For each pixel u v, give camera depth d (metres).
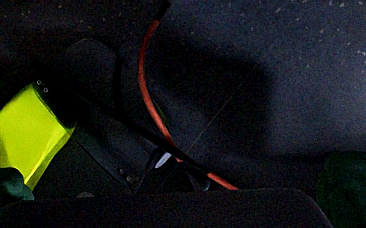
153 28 0.177
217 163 0.201
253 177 0.200
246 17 0.180
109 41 0.192
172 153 0.170
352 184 0.137
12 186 0.138
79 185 0.215
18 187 0.141
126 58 0.193
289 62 0.183
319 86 0.184
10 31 0.197
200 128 0.197
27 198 0.144
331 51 0.179
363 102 0.183
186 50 0.188
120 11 0.187
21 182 0.145
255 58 0.185
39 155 0.177
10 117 0.177
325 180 0.145
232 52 0.185
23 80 0.203
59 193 0.218
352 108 0.185
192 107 0.195
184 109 0.196
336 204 0.128
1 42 0.199
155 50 0.190
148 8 0.185
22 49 0.199
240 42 0.184
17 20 0.195
